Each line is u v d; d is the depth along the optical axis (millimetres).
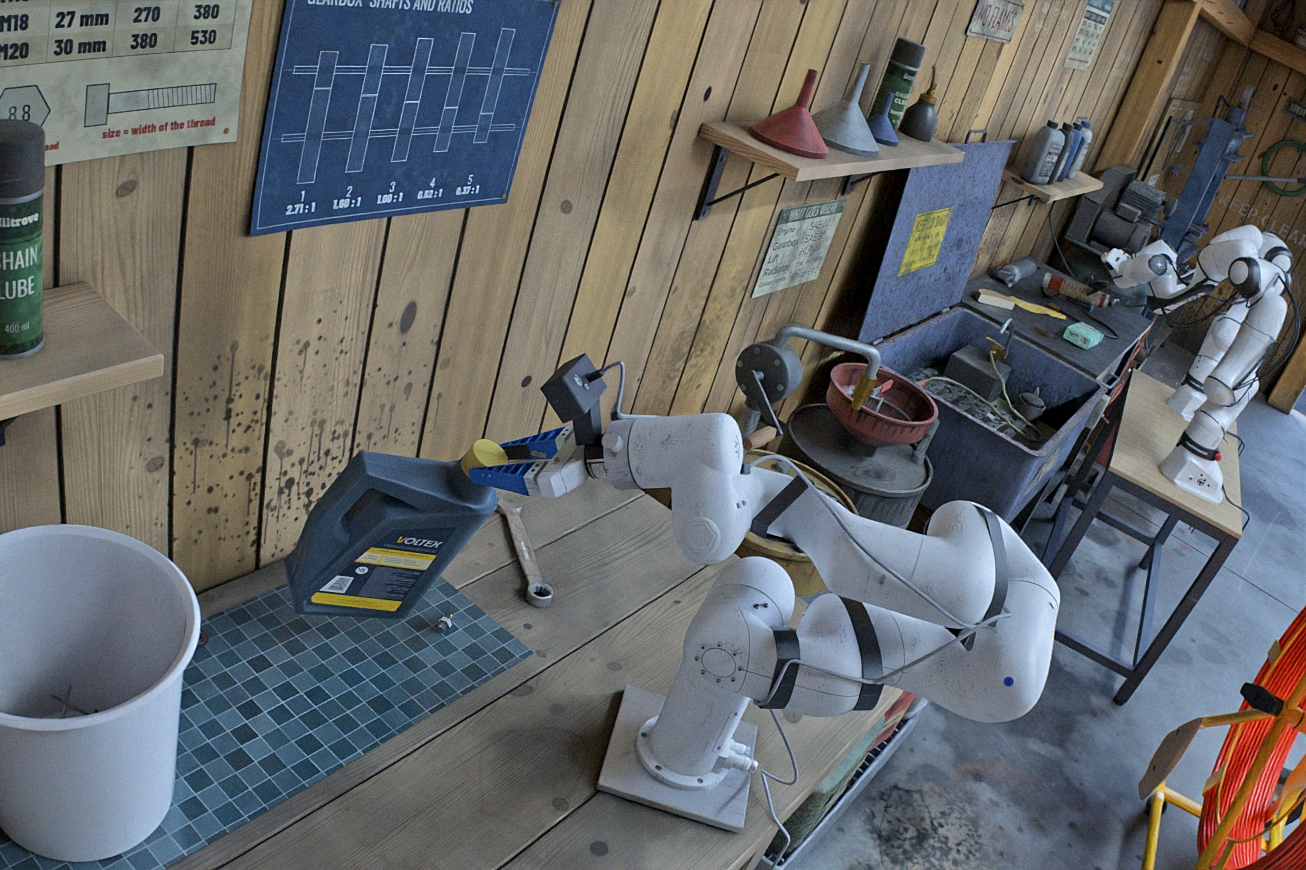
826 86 1973
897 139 2011
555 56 1330
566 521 1688
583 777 1245
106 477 1093
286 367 1245
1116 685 3189
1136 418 3263
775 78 1807
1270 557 4360
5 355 793
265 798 1076
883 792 2528
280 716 1181
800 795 1317
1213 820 2397
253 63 975
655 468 1061
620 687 1399
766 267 2181
